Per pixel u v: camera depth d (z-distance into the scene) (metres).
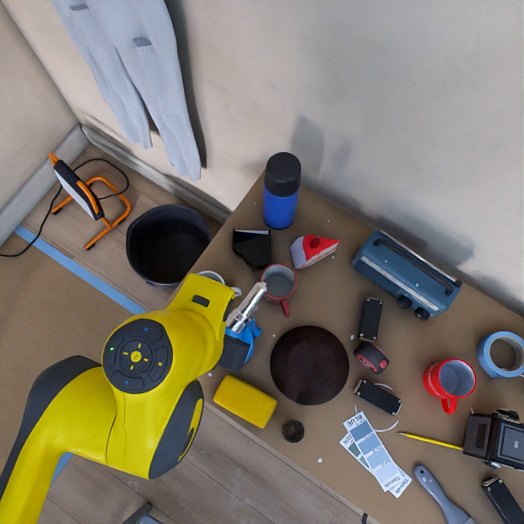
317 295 1.126
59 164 1.687
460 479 1.013
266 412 1.010
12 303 1.894
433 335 1.099
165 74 1.024
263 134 1.144
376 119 0.851
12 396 1.795
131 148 1.876
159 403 0.464
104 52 1.080
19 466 0.473
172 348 0.456
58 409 0.491
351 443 1.033
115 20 0.904
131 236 1.747
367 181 1.049
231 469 1.722
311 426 1.044
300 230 1.172
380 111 0.826
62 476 1.717
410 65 0.700
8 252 1.954
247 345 0.656
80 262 1.942
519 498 1.003
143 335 0.456
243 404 1.015
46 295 1.903
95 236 1.973
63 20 1.049
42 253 1.952
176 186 1.909
